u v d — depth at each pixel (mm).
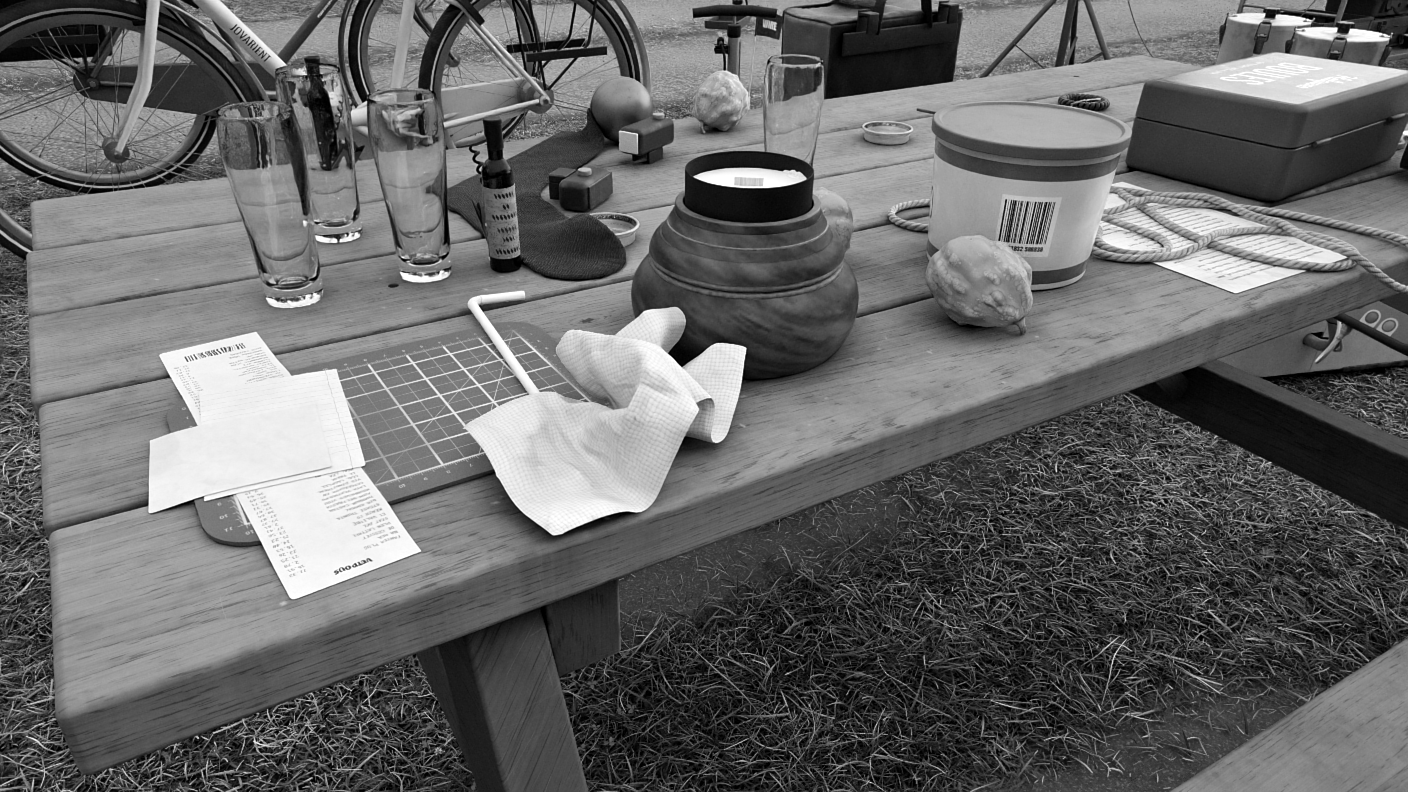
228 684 421
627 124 1088
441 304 729
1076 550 1665
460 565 468
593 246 811
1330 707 793
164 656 415
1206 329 720
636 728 1312
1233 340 748
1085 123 767
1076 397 670
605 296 746
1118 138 722
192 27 3053
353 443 554
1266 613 1537
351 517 495
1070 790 1242
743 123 1215
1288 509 1779
